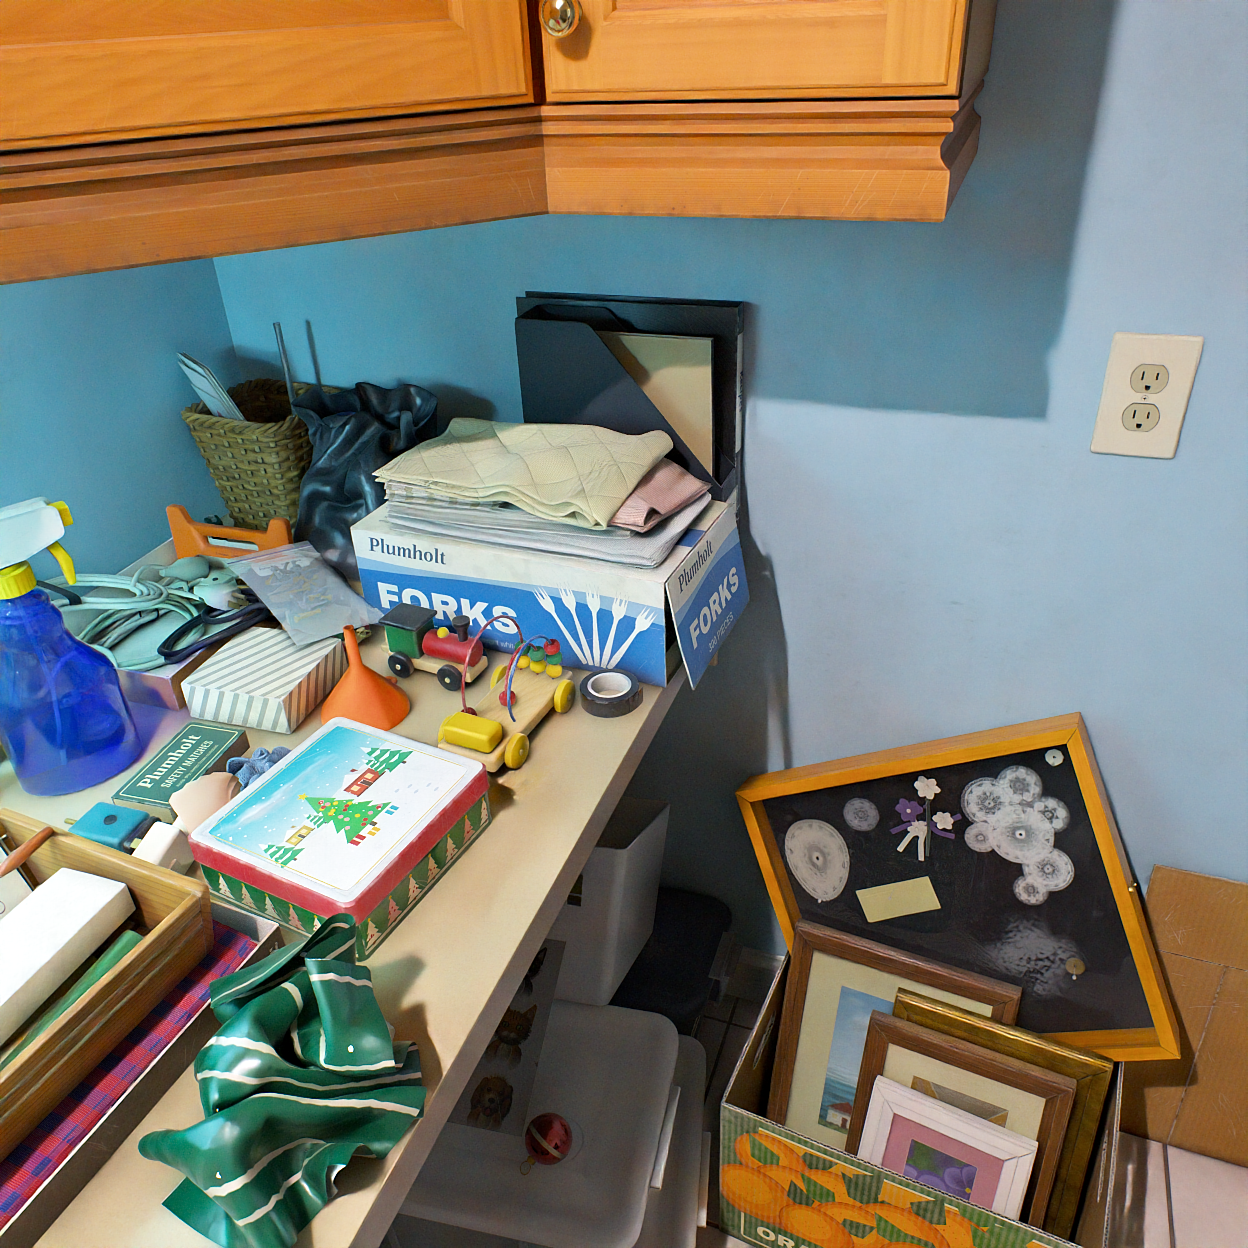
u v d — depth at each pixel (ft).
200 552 4.128
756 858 5.014
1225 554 3.530
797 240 3.497
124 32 2.136
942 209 2.350
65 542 3.862
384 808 2.621
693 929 5.018
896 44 2.193
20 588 2.766
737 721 4.629
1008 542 3.775
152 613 3.850
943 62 2.180
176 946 2.239
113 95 2.151
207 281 4.342
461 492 3.335
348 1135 2.039
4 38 2.061
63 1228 1.942
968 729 4.234
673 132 2.472
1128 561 3.658
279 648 3.386
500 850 2.746
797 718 4.505
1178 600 3.666
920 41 2.175
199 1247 1.901
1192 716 3.868
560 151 2.611
